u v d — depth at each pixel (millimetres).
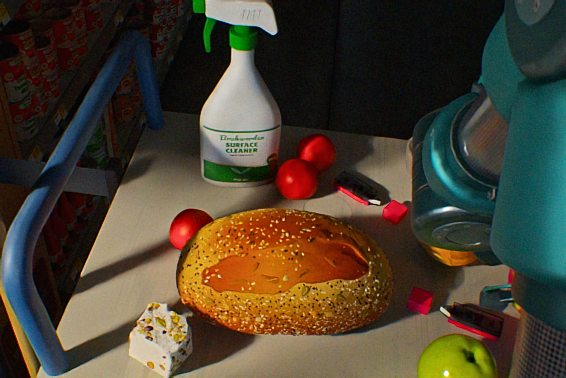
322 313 680
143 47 880
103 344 704
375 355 715
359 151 972
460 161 415
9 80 1351
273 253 675
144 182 894
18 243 581
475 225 453
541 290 240
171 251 806
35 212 605
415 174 486
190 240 735
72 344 701
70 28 1605
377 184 921
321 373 695
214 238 705
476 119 380
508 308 775
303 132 997
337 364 704
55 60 1597
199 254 705
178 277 710
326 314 682
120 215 845
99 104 736
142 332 652
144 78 917
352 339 729
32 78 1457
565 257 218
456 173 425
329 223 718
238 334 724
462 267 817
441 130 435
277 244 678
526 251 231
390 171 944
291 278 670
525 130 234
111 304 742
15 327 729
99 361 688
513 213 239
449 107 440
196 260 699
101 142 1846
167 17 2468
